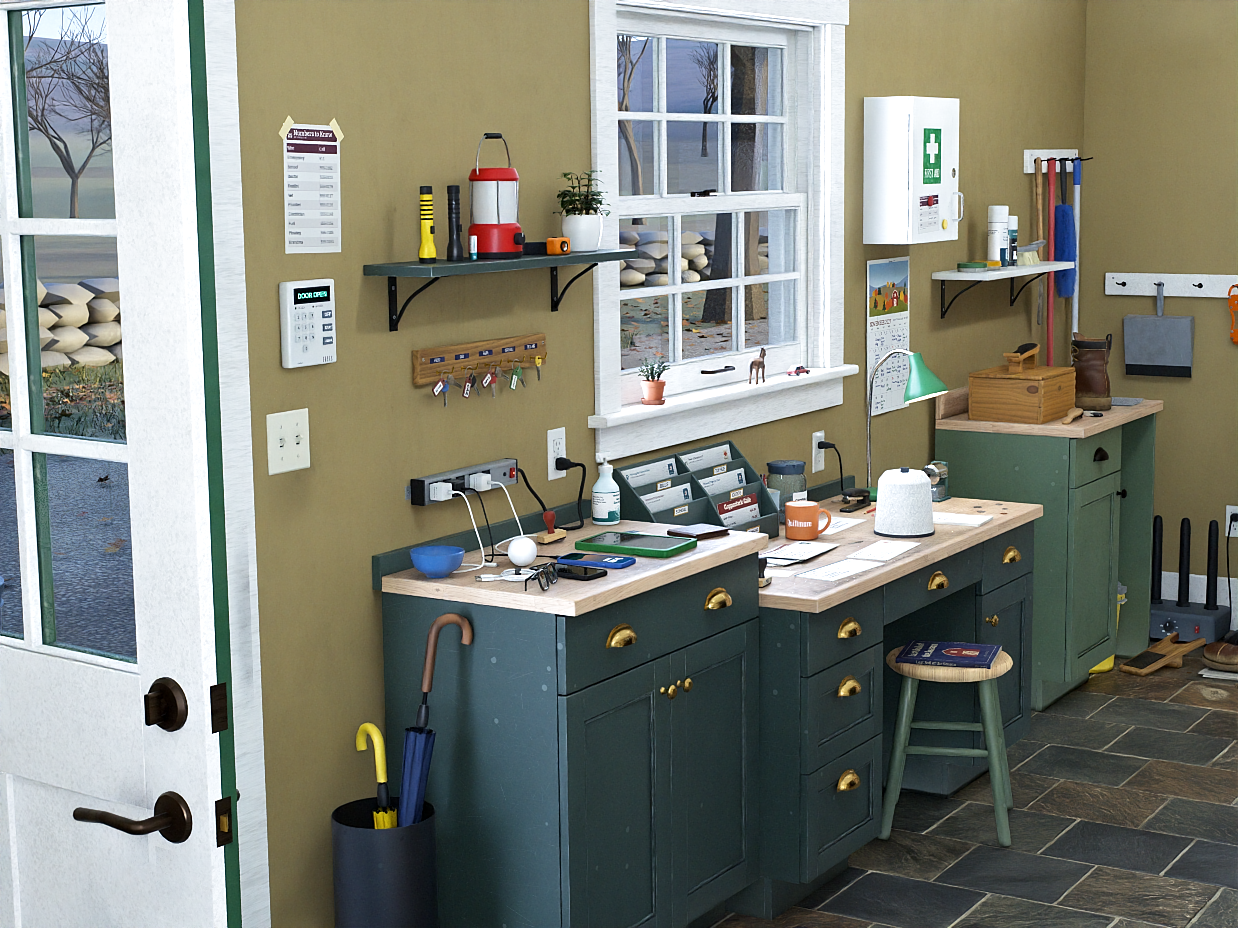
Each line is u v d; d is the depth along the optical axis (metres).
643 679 4.068
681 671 4.198
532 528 4.478
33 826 2.617
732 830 4.457
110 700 2.471
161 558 2.379
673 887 4.232
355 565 3.994
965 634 5.353
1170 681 6.644
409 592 3.995
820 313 5.688
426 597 3.977
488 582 3.957
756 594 4.460
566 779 3.852
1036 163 6.943
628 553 4.217
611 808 4.012
